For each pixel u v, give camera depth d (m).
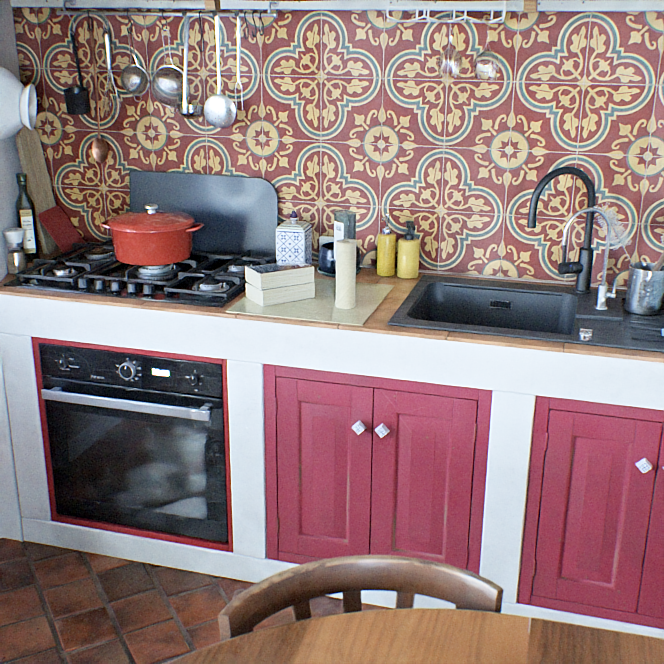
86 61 3.011
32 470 2.863
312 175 2.917
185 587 2.740
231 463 2.641
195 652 1.331
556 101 2.635
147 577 2.786
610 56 2.556
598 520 2.382
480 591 1.460
